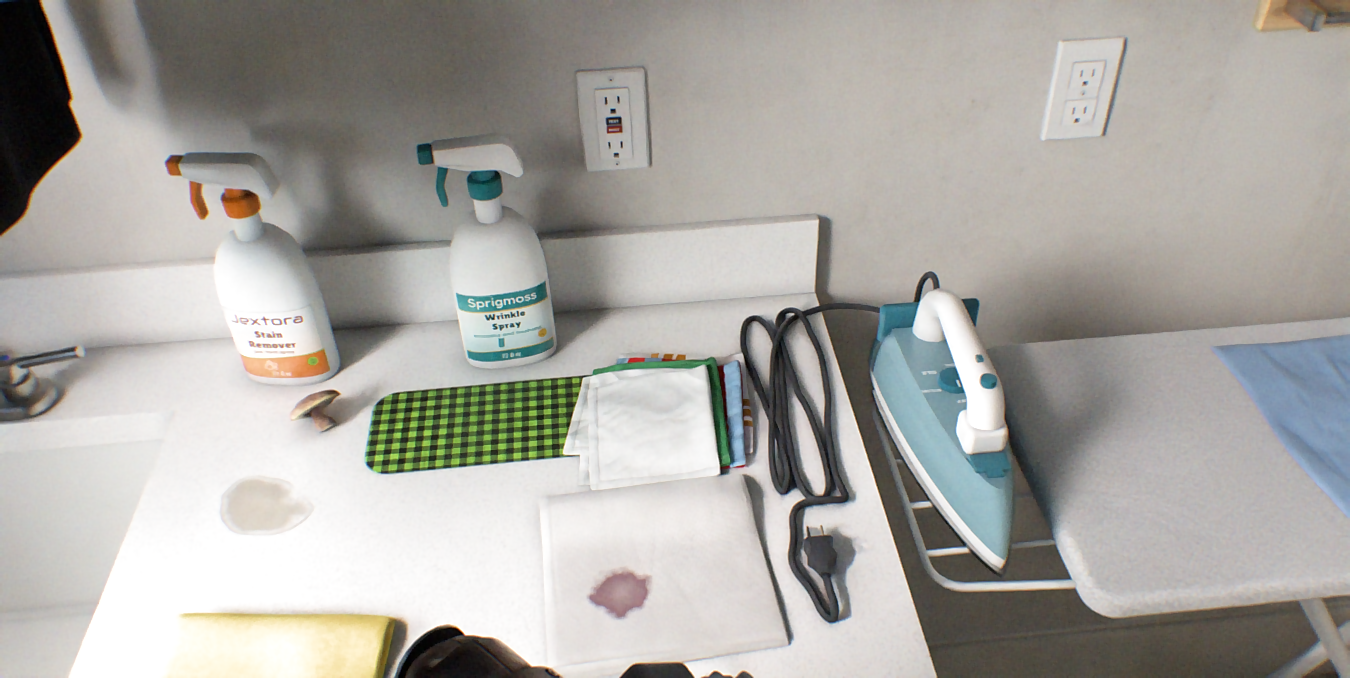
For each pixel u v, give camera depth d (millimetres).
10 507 1206
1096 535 1004
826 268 1288
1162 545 993
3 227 892
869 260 1287
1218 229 1311
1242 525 1010
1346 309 1411
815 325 1239
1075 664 1826
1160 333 1234
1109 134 1214
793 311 1242
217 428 1126
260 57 1064
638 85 1115
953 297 1077
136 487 1206
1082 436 1106
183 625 899
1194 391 1155
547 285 1154
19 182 916
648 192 1201
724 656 898
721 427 1087
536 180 1178
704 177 1196
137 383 1185
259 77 1076
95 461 1179
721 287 1268
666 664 664
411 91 1101
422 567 978
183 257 1193
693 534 992
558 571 963
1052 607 1745
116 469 1189
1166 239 1312
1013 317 1364
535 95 1117
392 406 1144
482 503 1037
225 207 1054
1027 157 1222
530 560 981
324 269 1199
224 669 884
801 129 1172
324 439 1110
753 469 1064
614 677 885
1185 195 1275
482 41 1076
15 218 903
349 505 1038
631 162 1169
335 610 943
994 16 1114
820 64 1127
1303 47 1171
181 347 1232
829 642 907
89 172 1120
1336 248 1347
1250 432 1105
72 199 1137
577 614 927
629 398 1121
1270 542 994
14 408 1133
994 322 1366
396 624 930
